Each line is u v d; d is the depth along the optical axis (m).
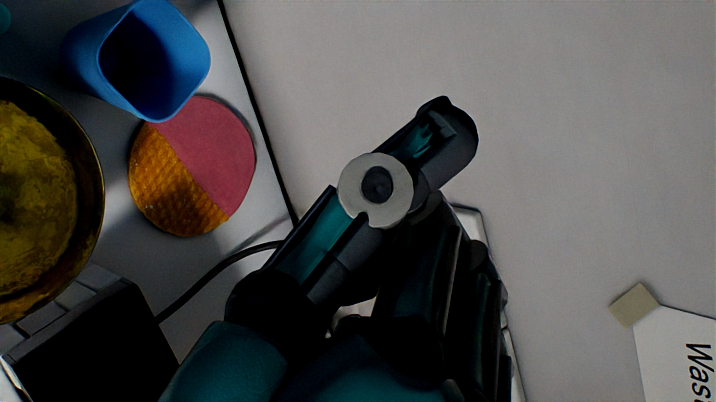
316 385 0.110
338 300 0.121
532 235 0.499
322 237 0.122
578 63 0.415
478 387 0.123
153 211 0.626
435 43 0.487
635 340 0.471
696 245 0.411
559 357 0.532
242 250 0.672
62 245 0.550
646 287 0.449
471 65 0.473
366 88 0.558
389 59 0.526
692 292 0.426
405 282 0.124
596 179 0.441
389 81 0.536
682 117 0.384
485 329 0.135
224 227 0.671
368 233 0.121
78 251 0.537
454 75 0.487
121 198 0.615
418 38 0.496
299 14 0.578
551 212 0.478
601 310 0.483
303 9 0.572
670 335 0.449
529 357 0.557
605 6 0.388
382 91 0.546
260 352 0.112
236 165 0.662
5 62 0.553
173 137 0.626
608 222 0.448
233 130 0.656
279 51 0.619
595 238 0.461
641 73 0.390
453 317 0.135
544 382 0.556
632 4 0.377
